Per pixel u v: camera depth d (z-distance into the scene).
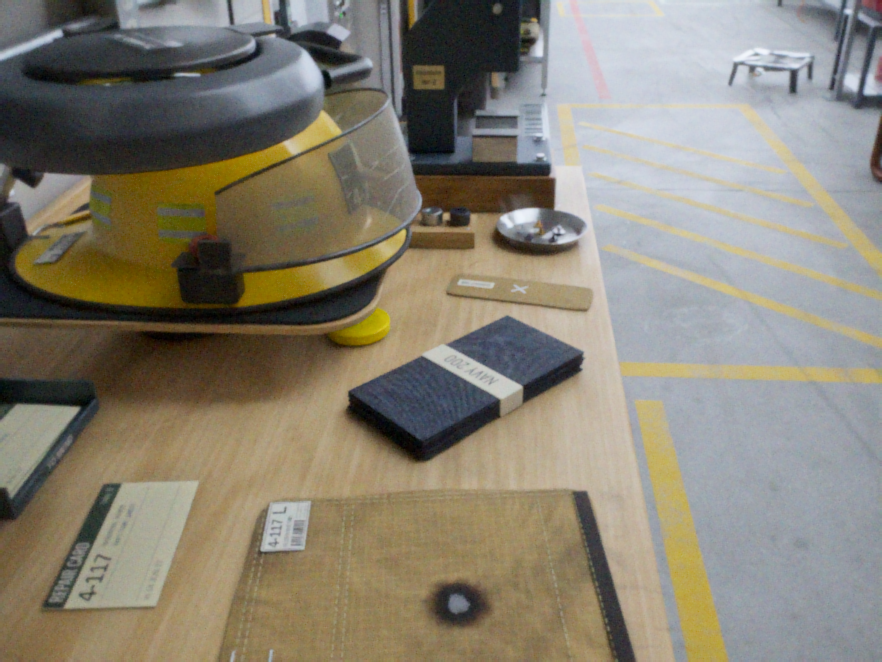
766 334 2.619
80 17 1.116
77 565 0.582
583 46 6.476
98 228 0.786
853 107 4.815
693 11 7.751
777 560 1.792
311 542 0.593
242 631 0.528
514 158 1.106
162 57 0.431
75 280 0.775
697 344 2.574
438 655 0.508
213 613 0.545
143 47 0.444
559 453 0.683
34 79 0.468
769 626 1.641
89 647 0.524
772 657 1.578
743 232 3.311
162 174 0.729
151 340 0.856
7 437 0.704
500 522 0.606
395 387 0.736
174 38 0.471
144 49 0.439
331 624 0.530
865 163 3.993
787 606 1.683
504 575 0.562
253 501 0.639
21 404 0.746
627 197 3.667
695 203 3.588
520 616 0.532
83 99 0.393
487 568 0.568
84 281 0.771
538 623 0.527
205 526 0.617
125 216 0.751
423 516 0.614
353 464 0.676
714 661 1.573
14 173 0.832
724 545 1.833
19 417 0.728
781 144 4.269
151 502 0.638
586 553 0.579
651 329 2.660
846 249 3.153
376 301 0.768
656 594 0.552
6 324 0.752
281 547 0.587
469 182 1.122
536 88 5.370
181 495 0.644
